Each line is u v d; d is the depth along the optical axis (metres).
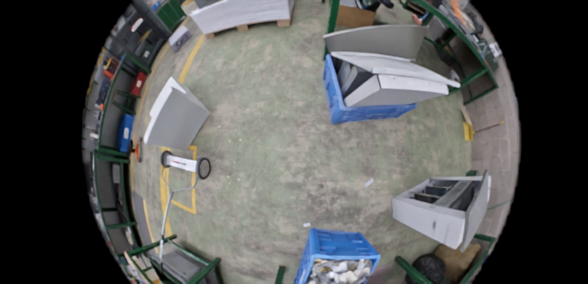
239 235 0.918
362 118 1.001
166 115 0.627
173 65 1.222
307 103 1.059
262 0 0.836
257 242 0.909
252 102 1.073
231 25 1.107
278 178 0.984
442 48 0.865
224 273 0.842
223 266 0.858
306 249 0.824
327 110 1.047
